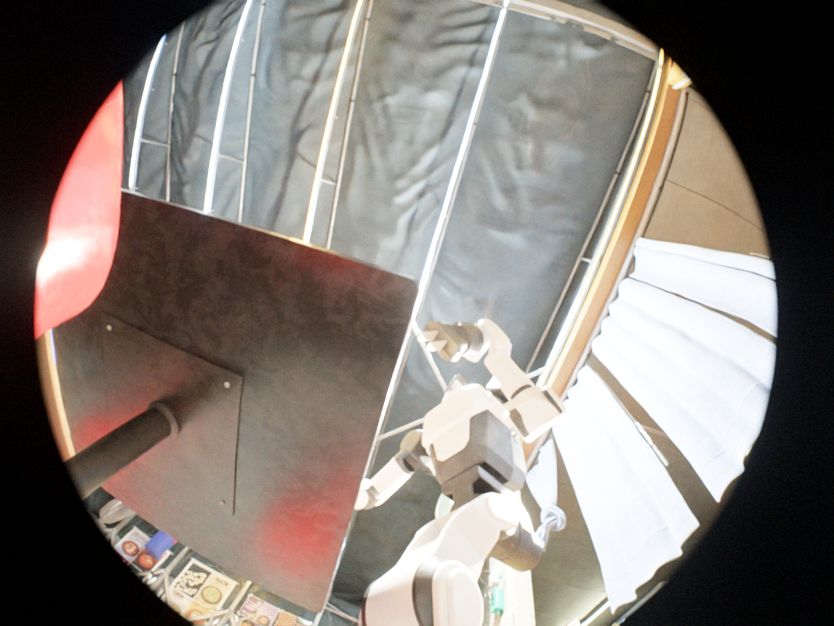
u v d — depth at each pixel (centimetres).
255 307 54.9
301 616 343.3
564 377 229.2
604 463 159.4
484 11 189.3
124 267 59.2
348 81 233.5
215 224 52.3
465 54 203.9
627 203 195.5
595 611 282.6
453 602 41.6
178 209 53.1
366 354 52.9
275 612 337.1
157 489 77.0
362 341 52.4
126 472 78.9
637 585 99.1
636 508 121.4
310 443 60.4
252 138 269.2
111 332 64.4
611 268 203.7
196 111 258.6
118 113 20.0
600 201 227.2
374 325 51.2
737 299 106.4
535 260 247.4
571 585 280.9
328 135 222.5
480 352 92.6
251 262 52.8
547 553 274.6
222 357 59.4
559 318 259.9
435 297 282.6
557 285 256.7
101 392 71.7
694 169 176.1
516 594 169.0
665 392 134.6
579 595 282.7
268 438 62.3
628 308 182.9
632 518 122.1
